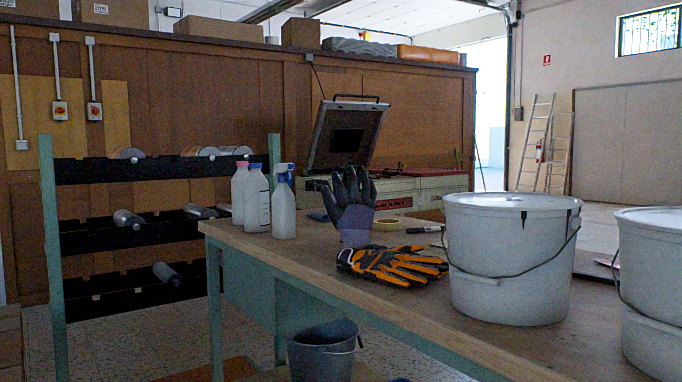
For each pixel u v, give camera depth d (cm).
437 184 395.7
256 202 156.6
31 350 278.4
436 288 96.7
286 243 141.2
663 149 784.9
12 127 338.6
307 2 985.8
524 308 76.0
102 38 366.1
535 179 923.2
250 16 476.5
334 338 195.0
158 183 399.0
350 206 118.1
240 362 246.7
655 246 57.4
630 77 822.5
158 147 397.3
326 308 158.6
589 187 890.7
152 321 320.5
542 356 66.1
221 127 426.5
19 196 345.6
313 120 478.8
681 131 762.1
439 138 581.7
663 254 56.6
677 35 770.5
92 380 242.0
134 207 389.8
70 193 363.7
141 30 378.1
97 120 368.6
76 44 358.3
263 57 442.2
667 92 774.6
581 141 897.2
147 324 315.3
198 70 411.1
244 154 202.9
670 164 778.0
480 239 77.0
